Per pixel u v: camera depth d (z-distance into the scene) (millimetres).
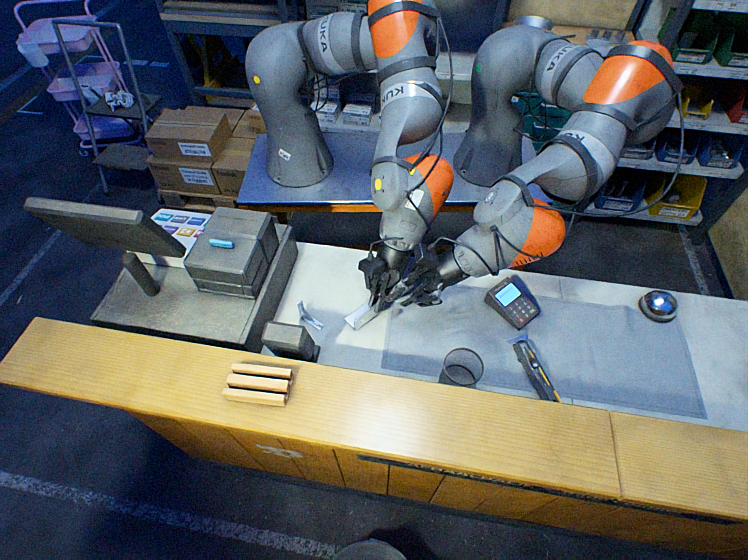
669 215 2291
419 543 1507
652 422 710
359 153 1506
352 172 1443
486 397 740
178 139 2312
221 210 951
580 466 670
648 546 1402
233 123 2510
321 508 1577
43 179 2740
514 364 949
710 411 881
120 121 2913
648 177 2383
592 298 1056
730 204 2090
